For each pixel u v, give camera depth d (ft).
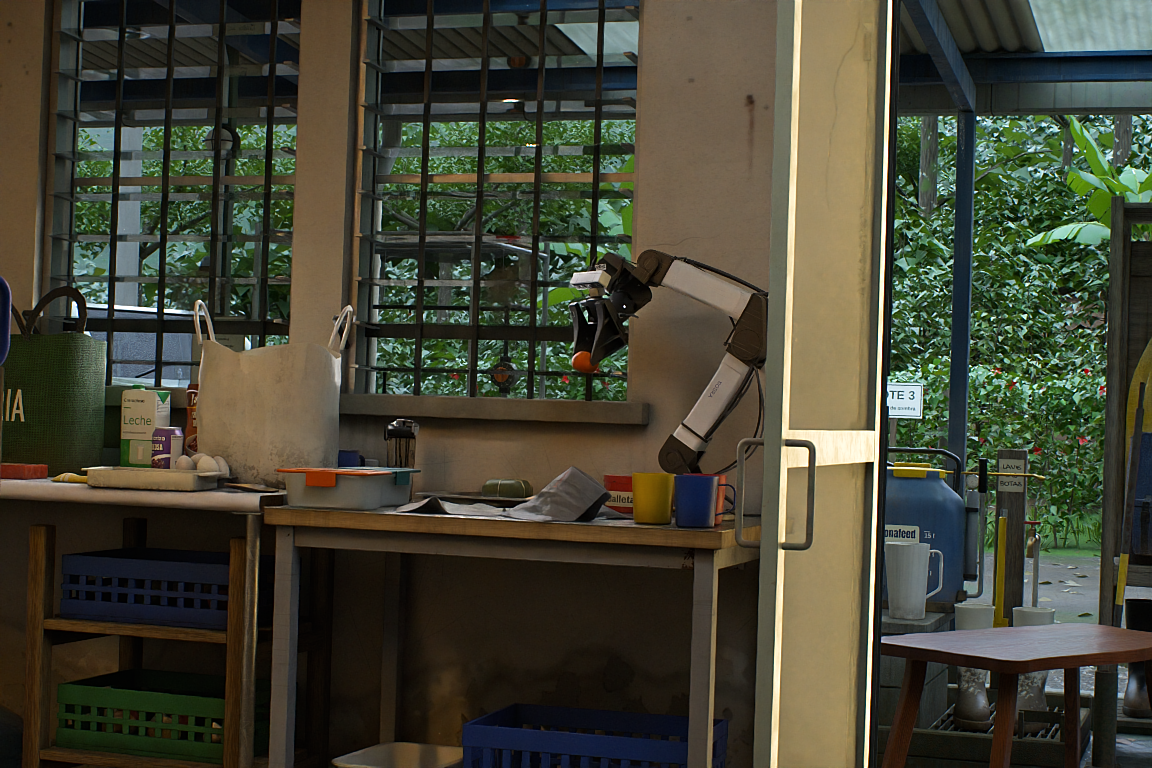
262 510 12.375
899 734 17.294
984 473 21.133
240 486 12.506
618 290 12.757
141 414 14.163
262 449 13.184
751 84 13.252
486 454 13.802
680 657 13.322
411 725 13.939
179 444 13.779
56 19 15.145
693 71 13.384
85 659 14.800
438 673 13.881
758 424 12.308
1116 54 22.324
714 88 13.334
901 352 89.766
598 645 13.509
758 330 12.358
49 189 15.129
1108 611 20.559
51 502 14.924
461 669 13.827
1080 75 22.449
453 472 13.879
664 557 11.445
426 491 13.941
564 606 13.594
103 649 14.752
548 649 13.624
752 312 12.375
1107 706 20.208
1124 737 22.367
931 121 140.890
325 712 13.854
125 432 14.215
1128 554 20.353
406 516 11.887
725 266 13.282
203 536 14.501
